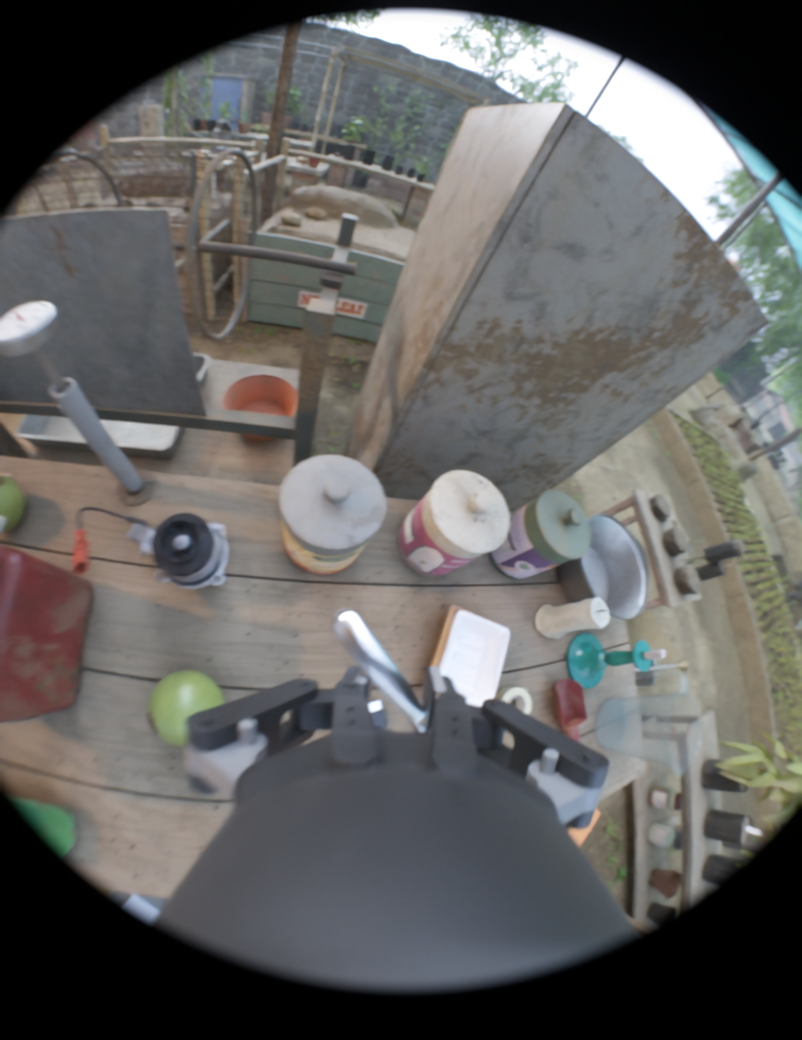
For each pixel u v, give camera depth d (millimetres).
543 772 74
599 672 455
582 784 65
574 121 148
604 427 569
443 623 415
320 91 2703
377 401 735
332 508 300
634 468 2412
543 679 428
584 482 2012
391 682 134
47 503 290
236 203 999
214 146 1733
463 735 81
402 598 419
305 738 103
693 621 1850
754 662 1759
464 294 329
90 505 316
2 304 201
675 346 371
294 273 1397
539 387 474
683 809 769
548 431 582
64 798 160
